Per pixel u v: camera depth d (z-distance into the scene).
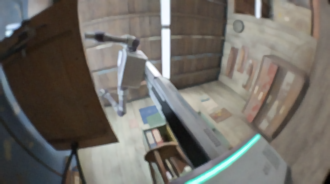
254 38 1.706
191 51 2.459
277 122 1.039
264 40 1.494
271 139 1.274
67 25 0.403
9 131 0.153
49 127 0.611
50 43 0.377
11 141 0.219
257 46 1.698
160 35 2.036
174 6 1.812
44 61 0.420
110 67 1.963
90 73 0.589
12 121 0.300
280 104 0.996
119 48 1.886
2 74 0.231
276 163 0.130
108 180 1.025
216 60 2.883
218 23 2.316
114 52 1.886
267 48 1.484
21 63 0.323
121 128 1.802
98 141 0.880
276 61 1.025
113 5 1.456
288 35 0.950
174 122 0.536
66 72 0.520
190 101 2.379
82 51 0.511
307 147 0.120
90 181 0.951
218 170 0.126
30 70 0.383
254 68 1.897
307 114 0.297
